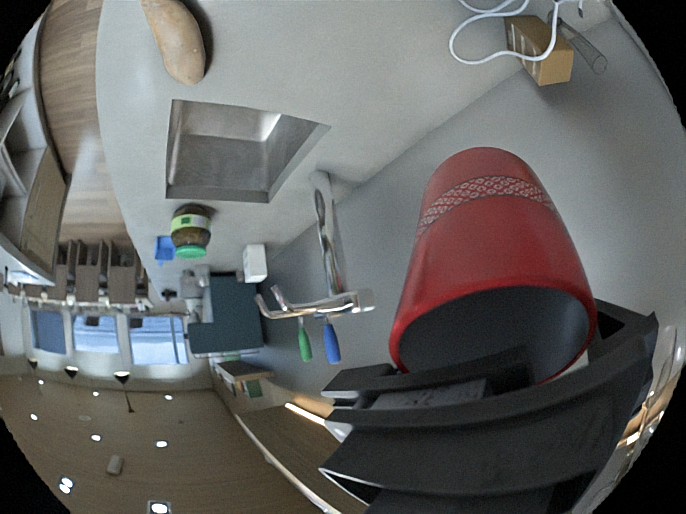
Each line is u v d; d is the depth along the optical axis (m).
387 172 0.638
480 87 0.373
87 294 2.102
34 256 0.708
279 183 0.675
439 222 0.087
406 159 0.583
